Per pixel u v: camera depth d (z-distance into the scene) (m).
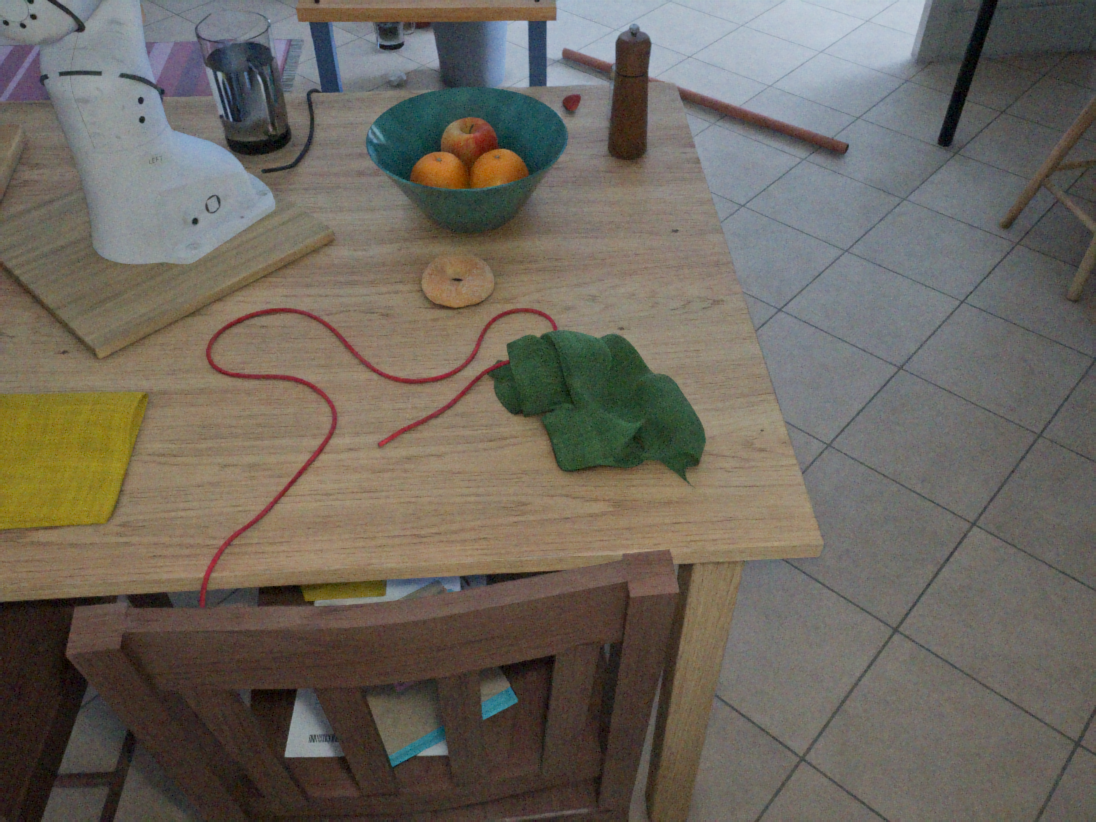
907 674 1.649
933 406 2.095
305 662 0.680
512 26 3.415
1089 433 2.038
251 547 0.908
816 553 0.921
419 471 0.972
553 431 0.975
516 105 1.301
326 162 1.379
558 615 0.688
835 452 2.003
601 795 0.999
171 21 3.443
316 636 0.658
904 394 2.121
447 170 1.210
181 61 3.220
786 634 1.703
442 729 1.093
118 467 0.968
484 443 0.999
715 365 1.080
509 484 0.960
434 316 1.141
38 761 1.079
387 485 0.960
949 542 1.842
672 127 1.444
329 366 1.081
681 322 1.132
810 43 3.311
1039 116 2.956
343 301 1.161
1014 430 2.045
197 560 0.898
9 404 1.001
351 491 0.955
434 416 1.023
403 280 1.189
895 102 3.024
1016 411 2.084
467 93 1.311
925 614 1.731
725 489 0.955
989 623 1.719
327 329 1.125
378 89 3.097
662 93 1.517
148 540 0.914
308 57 3.252
